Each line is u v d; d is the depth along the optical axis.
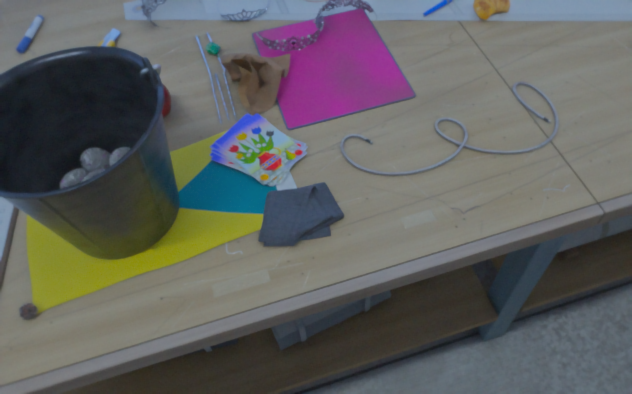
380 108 1.116
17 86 0.840
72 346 0.834
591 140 1.040
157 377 1.381
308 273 0.893
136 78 0.856
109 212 0.782
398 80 1.161
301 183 1.007
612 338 1.607
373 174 1.012
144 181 0.795
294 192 0.961
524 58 1.190
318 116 1.106
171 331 0.842
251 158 1.034
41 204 0.718
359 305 1.418
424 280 1.513
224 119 1.116
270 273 0.896
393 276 0.883
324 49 1.234
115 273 0.907
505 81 1.150
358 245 0.921
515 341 1.614
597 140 1.039
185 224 0.961
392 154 1.040
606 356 1.575
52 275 0.910
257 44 1.255
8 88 0.830
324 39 1.256
